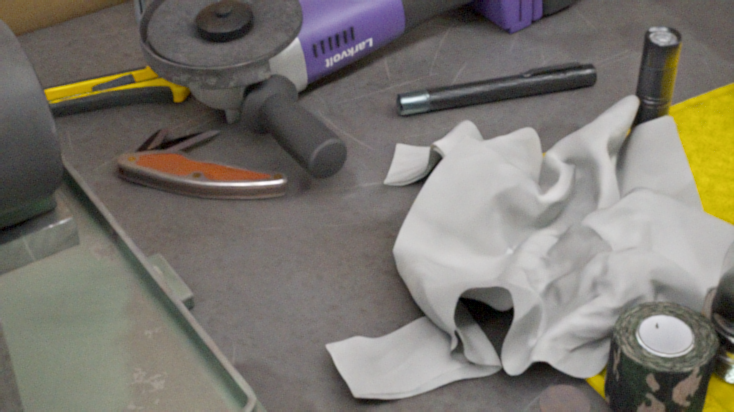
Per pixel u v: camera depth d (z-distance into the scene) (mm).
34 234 716
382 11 983
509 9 1046
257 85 911
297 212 885
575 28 1073
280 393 754
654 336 733
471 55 1041
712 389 749
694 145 936
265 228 872
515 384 759
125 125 966
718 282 719
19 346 675
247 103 913
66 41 1060
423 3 1003
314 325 798
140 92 980
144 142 938
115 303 700
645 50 836
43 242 722
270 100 911
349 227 872
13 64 633
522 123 966
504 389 755
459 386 758
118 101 980
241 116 920
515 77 984
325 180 913
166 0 957
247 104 914
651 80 844
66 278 716
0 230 717
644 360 697
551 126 963
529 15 1065
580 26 1076
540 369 768
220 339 789
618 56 1039
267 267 840
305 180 913
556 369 768
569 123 966
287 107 900
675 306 730
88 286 711
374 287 825
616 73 1019
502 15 1049
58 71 1025
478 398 750
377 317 803
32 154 640
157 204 892
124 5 1106
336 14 966
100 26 1079
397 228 871
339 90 1002
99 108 980
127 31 1072
